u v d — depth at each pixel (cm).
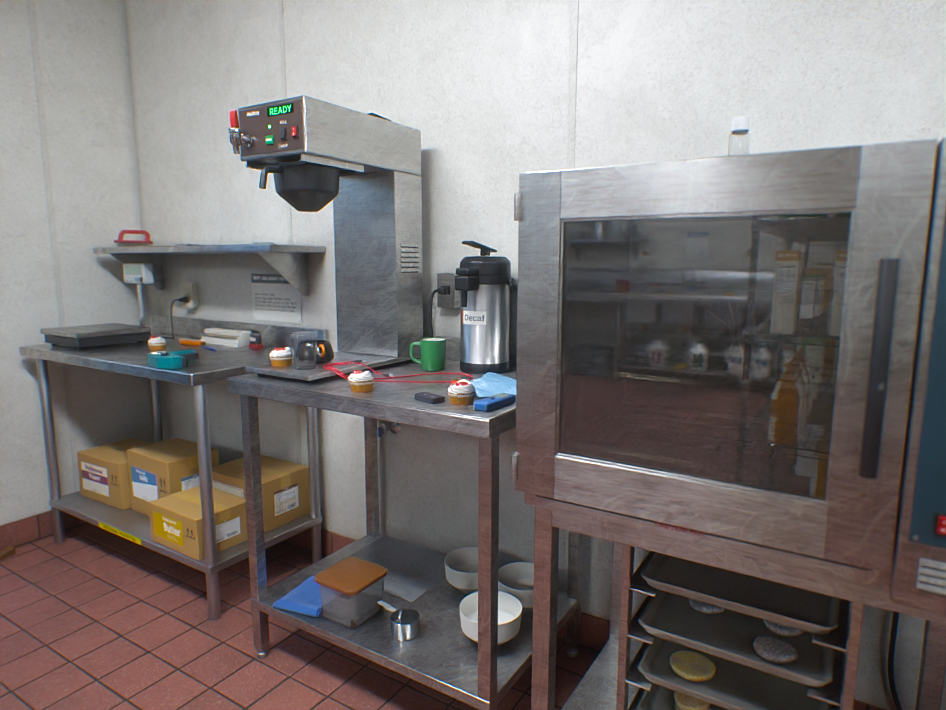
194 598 227.5
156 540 228.3
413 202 199.4
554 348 113.9
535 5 182.1
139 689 179.0
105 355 233.3
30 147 260.8
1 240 254.7
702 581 123.3
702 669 125.0
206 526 208.5
